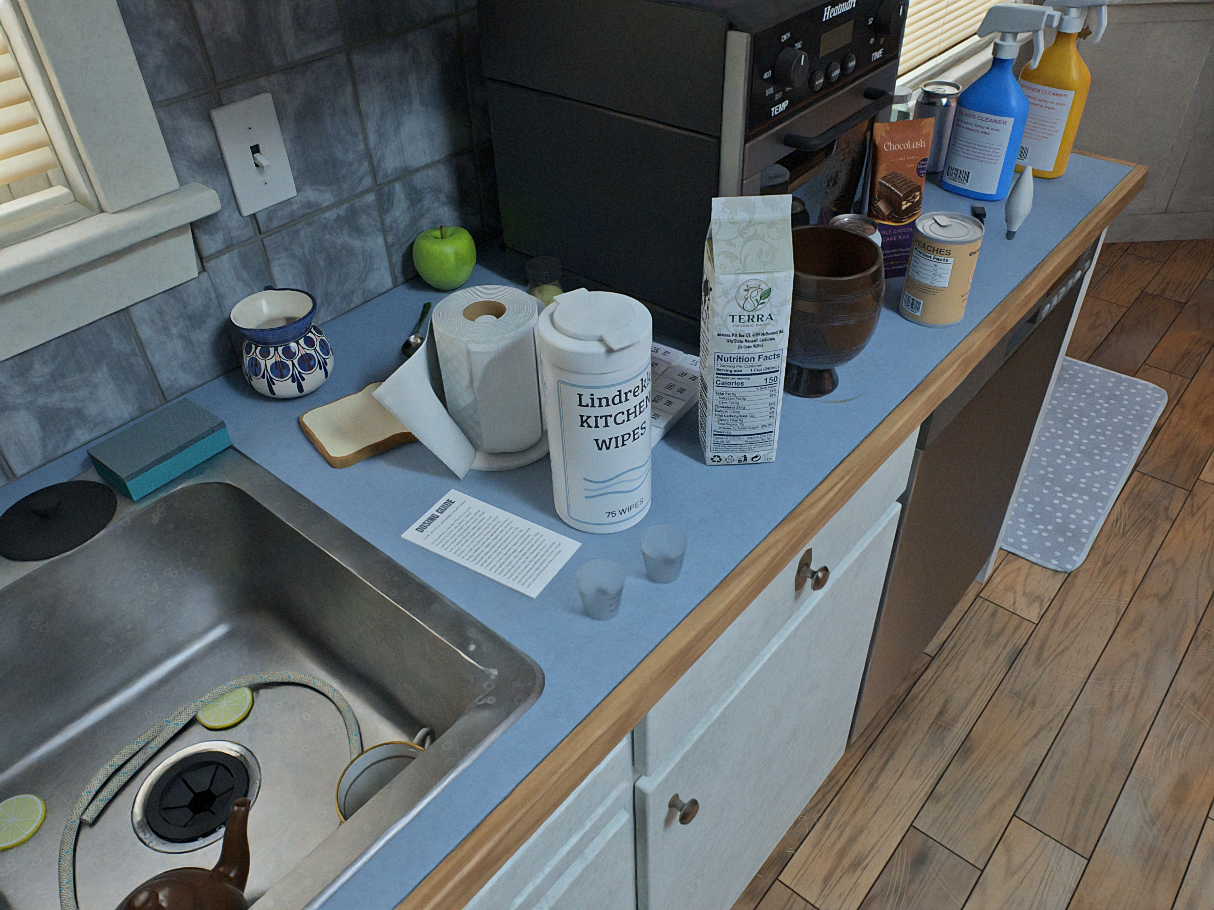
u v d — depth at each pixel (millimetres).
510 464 920
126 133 871
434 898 597
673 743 893
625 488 819
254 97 955
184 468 924
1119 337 2725
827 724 1378
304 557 881
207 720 919
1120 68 2810
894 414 976
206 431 928
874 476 1053
